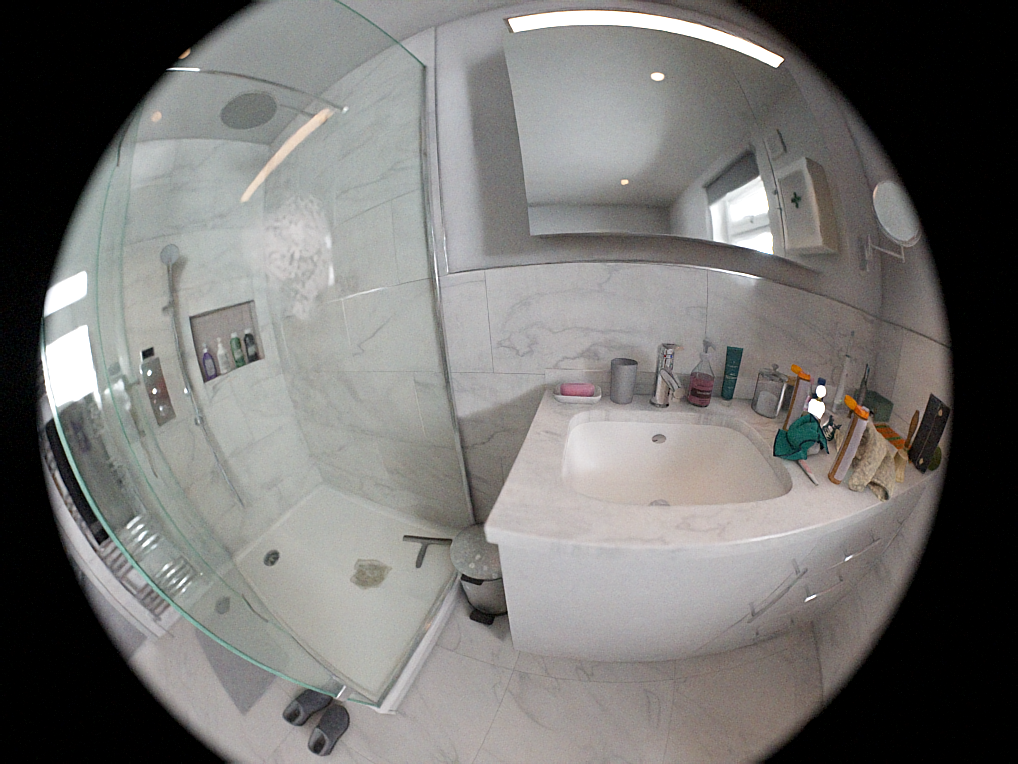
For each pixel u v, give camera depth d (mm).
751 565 211
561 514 308
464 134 518
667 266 504
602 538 260
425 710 391
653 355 598
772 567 196
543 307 652
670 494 486
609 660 470
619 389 574
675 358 578
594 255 567
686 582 260
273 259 261
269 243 247
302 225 292
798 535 150
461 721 361
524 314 676
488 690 484
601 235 534
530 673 540
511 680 520
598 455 605
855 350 268
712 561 232
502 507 331
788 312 391
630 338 605
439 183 594
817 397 347
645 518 273
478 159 545
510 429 824
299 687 330
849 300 243
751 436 393
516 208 579
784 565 185
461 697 455
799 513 170
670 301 533
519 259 632
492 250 644
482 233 633
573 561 305
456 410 857
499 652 634
